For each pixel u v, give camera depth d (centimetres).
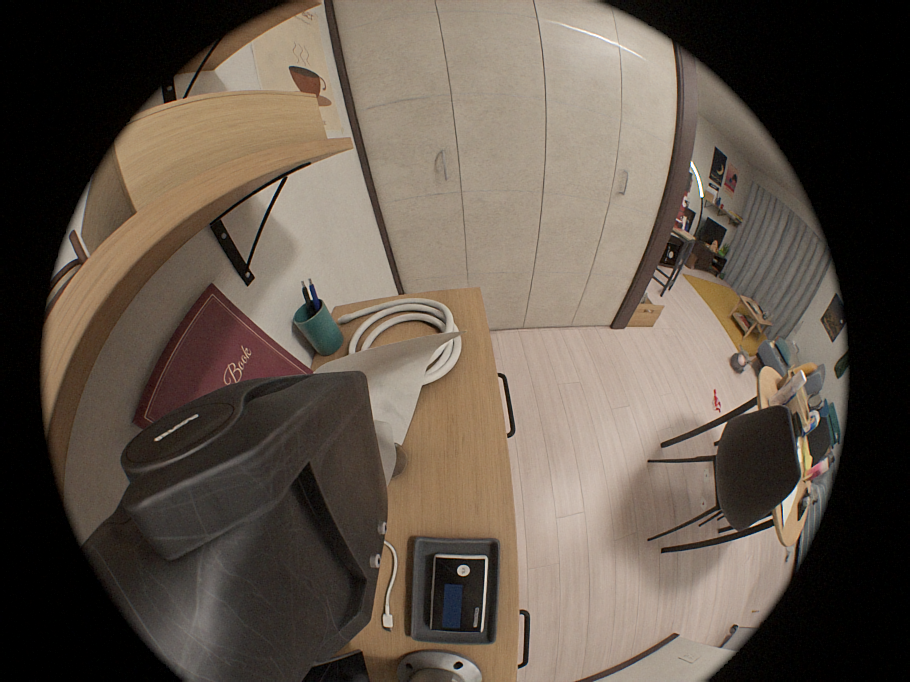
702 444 81.1
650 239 78.7
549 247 95.5
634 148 42.8
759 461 18.9
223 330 19.2
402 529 24.5
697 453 79.6
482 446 29.6
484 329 40.9
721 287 163.3
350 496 6.4
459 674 10.6
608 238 85.8
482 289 119.2
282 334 34.4
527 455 102.1
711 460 49.0
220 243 18.1
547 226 86.3
